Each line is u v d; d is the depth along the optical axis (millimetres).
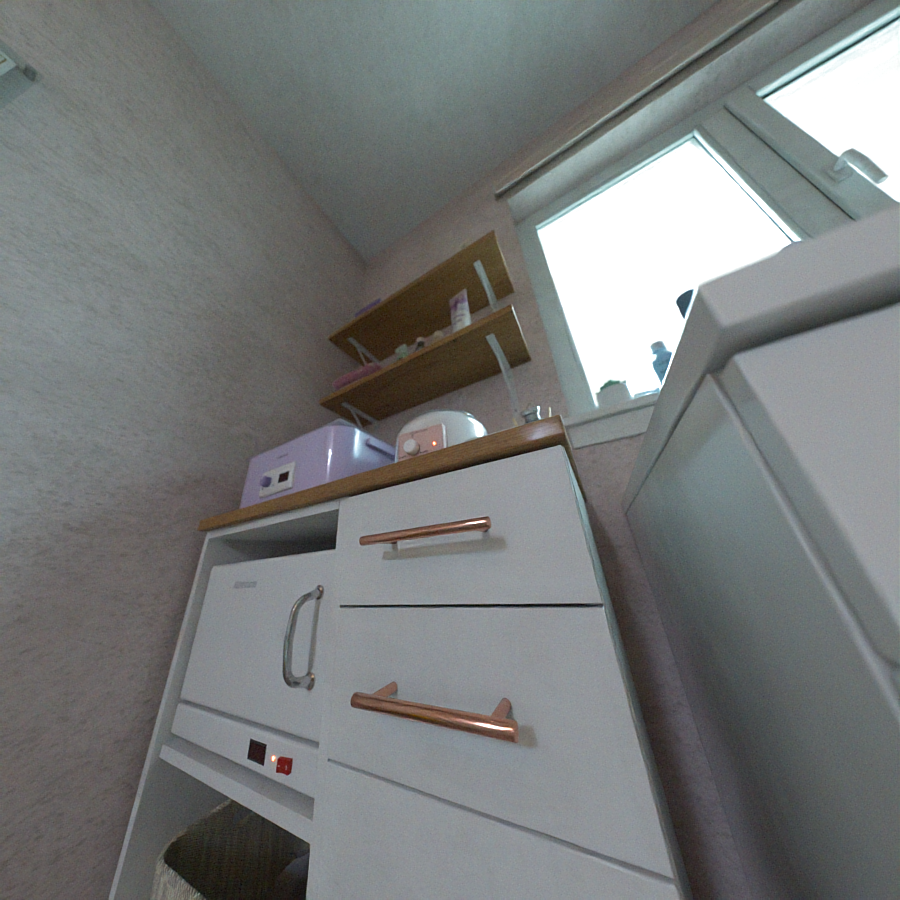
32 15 607
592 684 214
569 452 325
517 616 255
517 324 716
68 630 457
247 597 499
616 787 191
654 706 496
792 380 97
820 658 104
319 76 1013
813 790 136
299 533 642
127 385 594
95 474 524
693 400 146
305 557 455
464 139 1190
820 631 100
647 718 496
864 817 104
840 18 811
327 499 443
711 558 182
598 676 214
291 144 1166
